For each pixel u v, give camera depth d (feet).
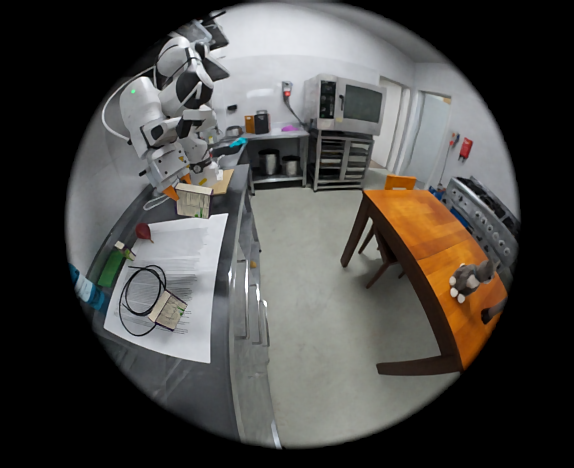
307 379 2.283
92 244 0.971
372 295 3.772
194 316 0.943
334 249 5.038
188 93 0.628
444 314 1.088
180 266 1.274
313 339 3.020
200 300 1.052
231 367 0.723
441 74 3.117
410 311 3.225
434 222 2.287
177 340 0.765
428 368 1.006
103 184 1.199
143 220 1.793
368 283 3.841
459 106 3.246
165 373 0.529
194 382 0.553
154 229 1.646
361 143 6.566
